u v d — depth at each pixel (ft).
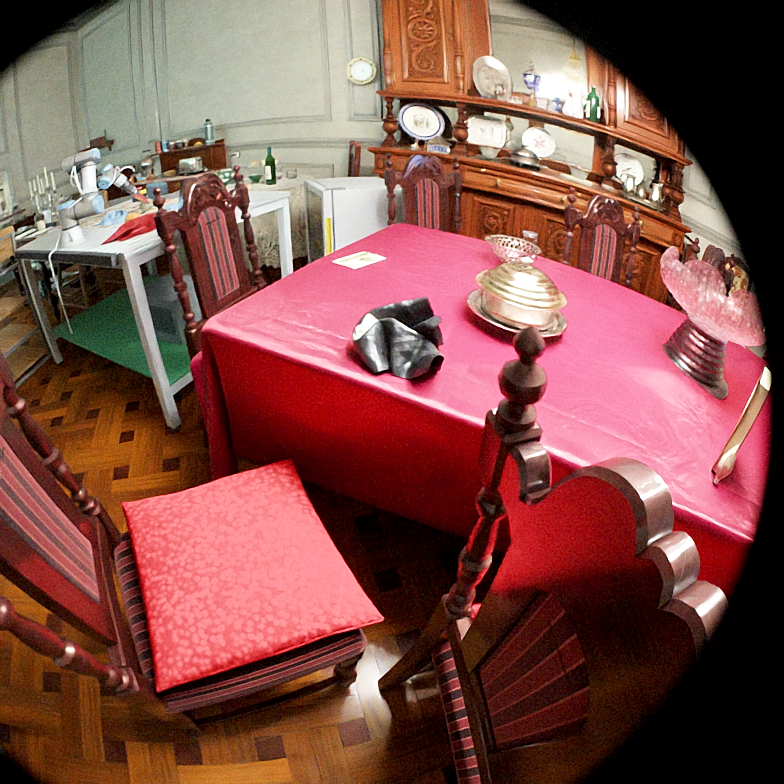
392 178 5.284
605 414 2.033
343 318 2.962
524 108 5.484
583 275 3.847
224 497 2.723
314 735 2.780
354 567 4.168
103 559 2.232
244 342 2.779
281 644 2.017
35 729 2.455
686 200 5.115
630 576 0.506
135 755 2.493
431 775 2.347
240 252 4.720
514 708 1.057
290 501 2.736
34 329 7.392
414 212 5.720
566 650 0.759
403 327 2.364
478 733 1.380
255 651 1.969
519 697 1.026
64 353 8.114
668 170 4.788
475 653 1.496
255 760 2.580
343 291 3.337
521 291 2.509
